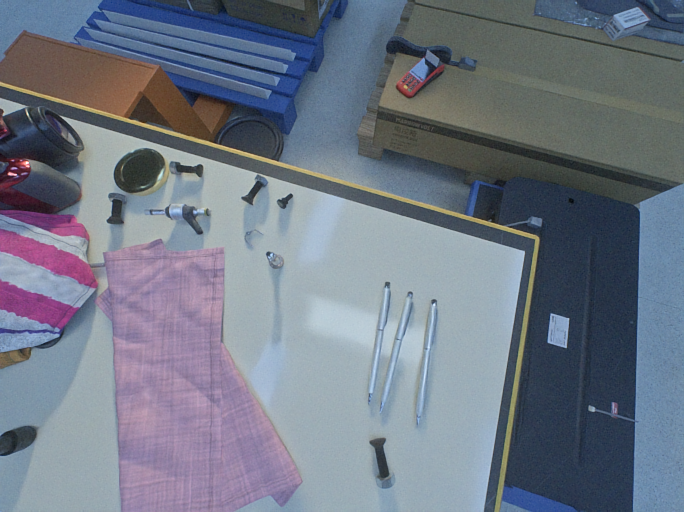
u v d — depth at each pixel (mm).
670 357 1031
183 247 324
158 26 1277
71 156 335
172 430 269
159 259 309
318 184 347
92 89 863
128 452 258
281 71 1224
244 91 1194
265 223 331
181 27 1247
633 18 948
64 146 322
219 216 334
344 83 1401
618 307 793
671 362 1027
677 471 934
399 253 319
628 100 913
